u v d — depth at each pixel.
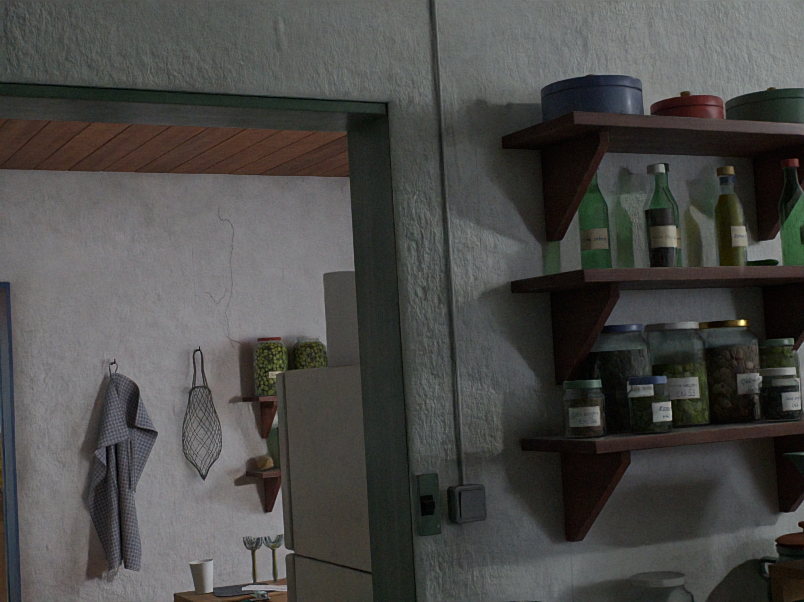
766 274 2.443
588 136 2.373
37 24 2.081
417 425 2.344
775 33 2.844
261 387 5.987
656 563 2.571
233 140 5.307
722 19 2.774
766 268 2.444
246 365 6.127
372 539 2.483
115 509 5.671
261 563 6.081
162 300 5.960
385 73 2.373
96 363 5.794
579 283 2.272
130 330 5.879
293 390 3.047
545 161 2.498
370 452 2.483
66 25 2.103
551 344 2.496
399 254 2.367
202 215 6.086
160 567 5.853
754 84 2.802
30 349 5.663
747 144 2.589
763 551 2.704
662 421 2.308
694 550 2.618
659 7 2.693
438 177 2.407
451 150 2.425
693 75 2.721
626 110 2.347
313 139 5.392
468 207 2.432
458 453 2.380
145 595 5.810
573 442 2.284
